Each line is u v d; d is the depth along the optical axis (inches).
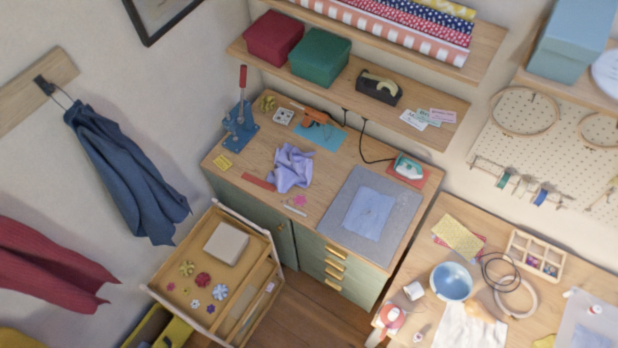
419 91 52.39
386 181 63.00
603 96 33.03
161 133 57.06
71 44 39.41
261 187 63.71
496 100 48.76
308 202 62.09
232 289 63.20
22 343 50.30
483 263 61.89
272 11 56.22
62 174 45.60
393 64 53.60
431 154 63.80
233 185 65.00
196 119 62.73
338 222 59.72
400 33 38.94
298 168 61.06
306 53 51.78
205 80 60.17
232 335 69.77
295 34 53.86
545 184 53.96
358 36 41.38
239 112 62.24
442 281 60.41
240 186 63.93
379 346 83.72
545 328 56.92
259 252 66.15
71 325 59.65
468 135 55.96
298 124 69.81
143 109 51.83
